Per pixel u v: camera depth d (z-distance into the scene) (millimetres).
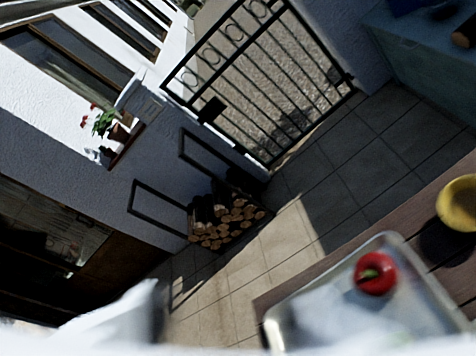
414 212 481
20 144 1510
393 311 417
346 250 551
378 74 1595
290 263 1509
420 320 378
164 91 1511
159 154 1743
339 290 512
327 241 1410
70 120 1743
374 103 1640
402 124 1409
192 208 1899
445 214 401
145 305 83
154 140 1671
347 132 1697
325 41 1563
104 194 1880
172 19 7843
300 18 1360
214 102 1608
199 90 1548
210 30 1341
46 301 2861
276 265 1575
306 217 1602
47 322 3110
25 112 1457
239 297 1640
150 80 1534
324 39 1543
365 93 1731
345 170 1562
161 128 1613
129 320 78
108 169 1726
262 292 1537
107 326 71
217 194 1759
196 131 1668
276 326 98
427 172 1175
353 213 1379
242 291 1650
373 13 1236
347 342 66
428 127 1276
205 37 1360
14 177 1650
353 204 1407
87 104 2009
